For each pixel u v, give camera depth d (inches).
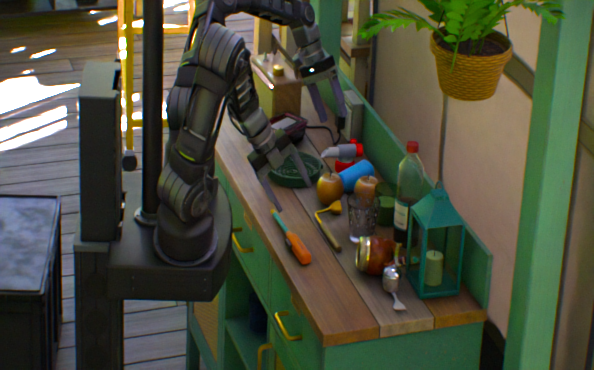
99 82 134.62
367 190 154.25
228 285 168.58
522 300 137.34
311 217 153.44
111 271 132.74
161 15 132.73
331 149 161.83
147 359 193.38
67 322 200.12
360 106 165.66
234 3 151.03
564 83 128.72
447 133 168.80
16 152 243.23
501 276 157.65
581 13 126.64
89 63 138.28
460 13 119.41
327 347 135.37
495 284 159.23
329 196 154.49
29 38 285.99
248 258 158.07
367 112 165.05
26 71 272.16
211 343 178.01
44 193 231.46
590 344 139.01
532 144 132.86
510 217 154.47
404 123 180.13
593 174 137.09
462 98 125.08
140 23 296.13
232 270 168.02
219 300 171.64
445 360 140.83
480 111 159.32
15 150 243.84
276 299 149.14
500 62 123.46
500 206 156.73
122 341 147.85
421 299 140.86
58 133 250.35
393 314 137.92
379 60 187.34
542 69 129.87
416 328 137.68
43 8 286.24
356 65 191.95
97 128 133.07
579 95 129.76
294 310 143.50
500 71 125.01
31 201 191.63
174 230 131.66
